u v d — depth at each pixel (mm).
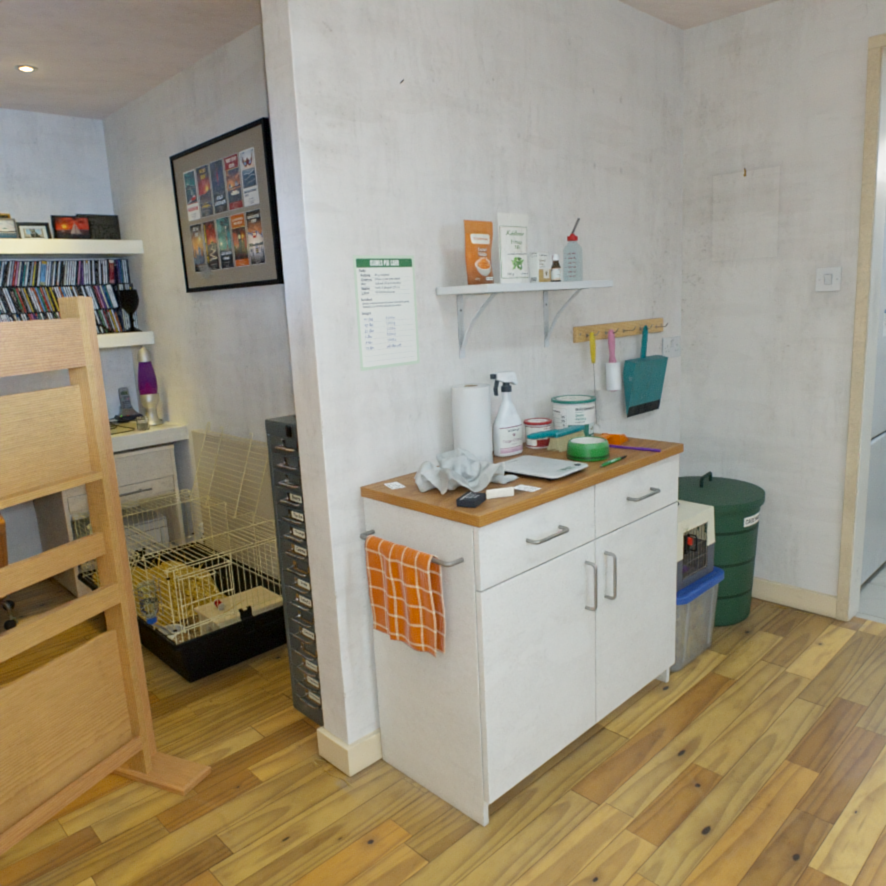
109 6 2321
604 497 1958
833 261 2570
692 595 2384
